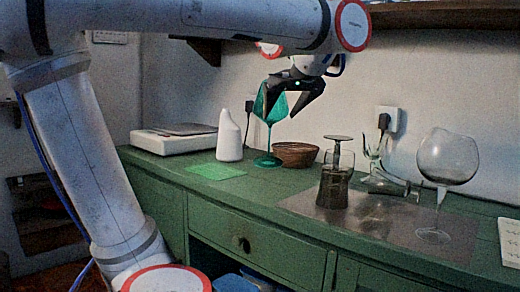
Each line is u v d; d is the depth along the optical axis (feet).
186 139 4.070
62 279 5.514
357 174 3.451
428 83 2.994
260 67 4.509
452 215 2.266
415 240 1.877
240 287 3.599
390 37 3.197
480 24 2.362
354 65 3.541
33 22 0.745
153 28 0.970
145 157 3.871
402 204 2.526
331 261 2.191
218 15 1.020
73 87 1.171
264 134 4.612
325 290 2.252
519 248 1.601
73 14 0.788
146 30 0.976
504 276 1.396
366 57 3.425
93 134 1.256
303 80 2.156
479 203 2.521
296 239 2.391
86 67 1.236
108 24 0.881
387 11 2.449
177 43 5.823
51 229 5.798
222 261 3.904
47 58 1.048
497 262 1.541
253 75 4.617
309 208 2.431
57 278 5.482
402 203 2.550
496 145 2.600
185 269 1.361
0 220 4.990
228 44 4.894
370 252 1.887
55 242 5.887
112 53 6.288
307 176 3.324
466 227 2.035
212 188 2.878
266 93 2.247
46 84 1.093
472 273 1.463
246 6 1.054
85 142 1.228
